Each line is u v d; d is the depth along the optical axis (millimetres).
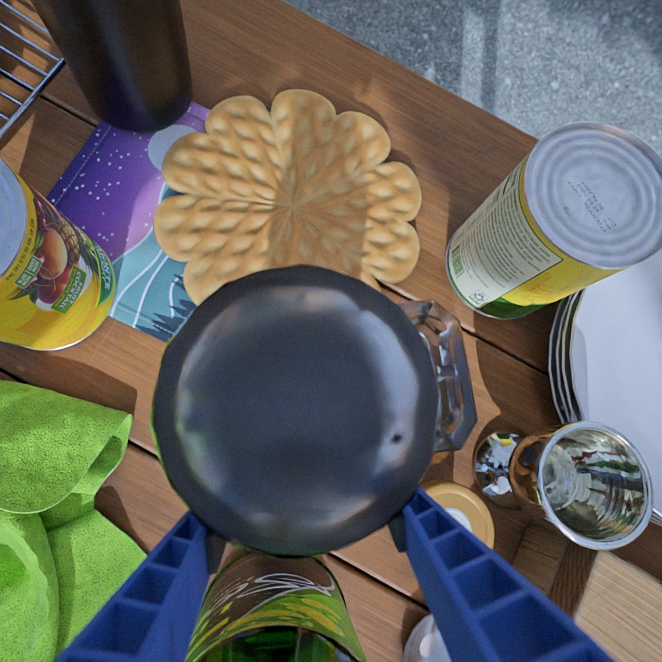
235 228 287
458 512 229
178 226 285
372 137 315
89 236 288
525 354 304
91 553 248
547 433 219
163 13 238
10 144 298
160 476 265
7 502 222
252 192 293
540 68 1455
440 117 337
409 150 329
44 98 313
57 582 238
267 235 288
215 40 331
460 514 229
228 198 293
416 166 326
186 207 288
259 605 137
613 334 283
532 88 1435
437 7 1464
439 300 306
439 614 74
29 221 186
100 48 237
